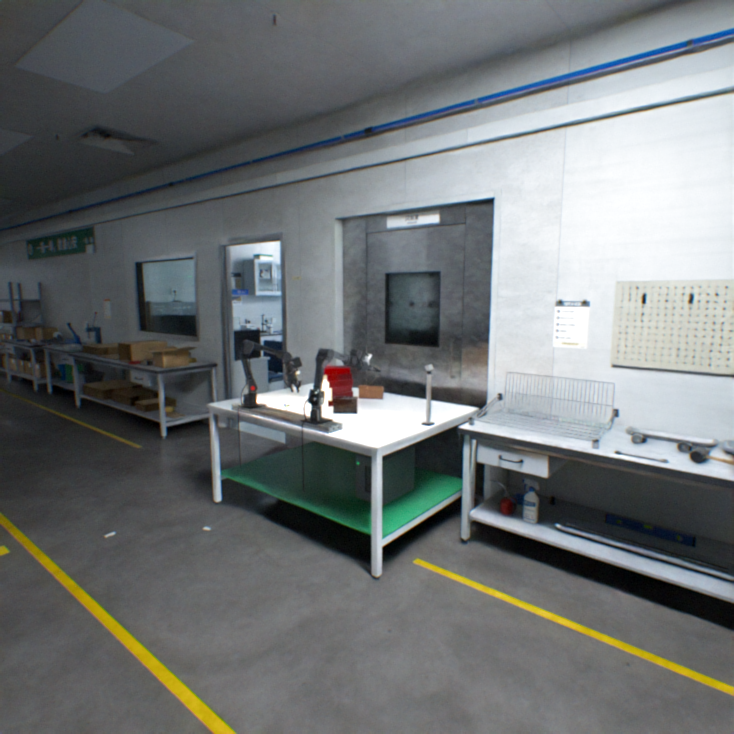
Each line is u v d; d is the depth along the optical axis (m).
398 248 4.018
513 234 3.289
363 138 3.989
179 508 3.563
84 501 3.685
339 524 3.313
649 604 2.459
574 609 2.421
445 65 3.346
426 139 3.568
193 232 5.692
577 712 1.827
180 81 3.593
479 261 3.574
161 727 1.767
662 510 2.907
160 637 2.229
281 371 6.699
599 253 2.965
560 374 3.196
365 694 1.911
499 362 3.458
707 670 2.030
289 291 4.762
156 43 3.018
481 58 3.246
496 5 2.647
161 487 3.948
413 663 2.070
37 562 2.851
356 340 4.417
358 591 2.570
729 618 2.353
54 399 7.225
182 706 1.856
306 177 4.375
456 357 3.790
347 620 2.342
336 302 4.398
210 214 5.440
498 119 3.265
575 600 2.492
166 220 6.035
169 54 3.158
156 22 2.804
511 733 1.741
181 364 5.421
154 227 6.235
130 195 6.368
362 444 2.607
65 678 1.992
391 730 1.753
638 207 2.808
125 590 2.581
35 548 3.006
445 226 3.722
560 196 3.071
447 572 2.742
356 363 3.231
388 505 3.068
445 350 3.845
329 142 4.123
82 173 6.349
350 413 3.242
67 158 5.641
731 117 2.500
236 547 3.016
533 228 3.200
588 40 2.873
